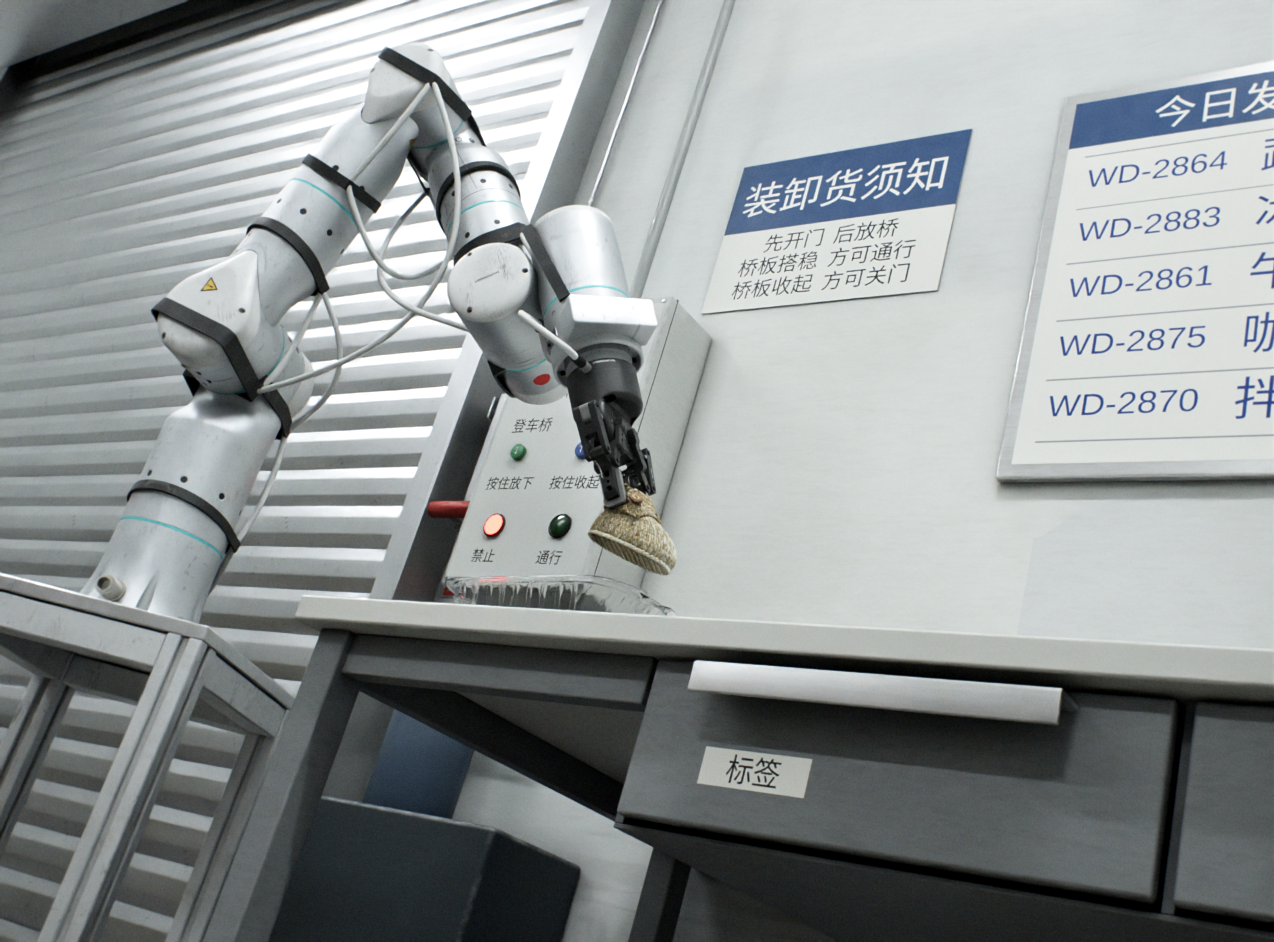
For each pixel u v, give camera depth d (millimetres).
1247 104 1858
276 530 2512
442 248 2700
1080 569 1685
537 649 1165
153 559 1551
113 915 2237
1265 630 1529
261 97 3465
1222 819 799
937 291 2017
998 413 1858
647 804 1021
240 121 3464
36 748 1660
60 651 1672
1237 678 813
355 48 3335
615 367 1427
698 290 2296
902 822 906
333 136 1705
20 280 3707
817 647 982
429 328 2571
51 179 3961
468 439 2357
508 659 1178
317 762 1262
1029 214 1993
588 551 1964
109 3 3999
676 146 2513
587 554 1962
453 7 3179
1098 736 863
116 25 4090
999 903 899
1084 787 852
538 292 1509
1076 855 835
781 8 2541
